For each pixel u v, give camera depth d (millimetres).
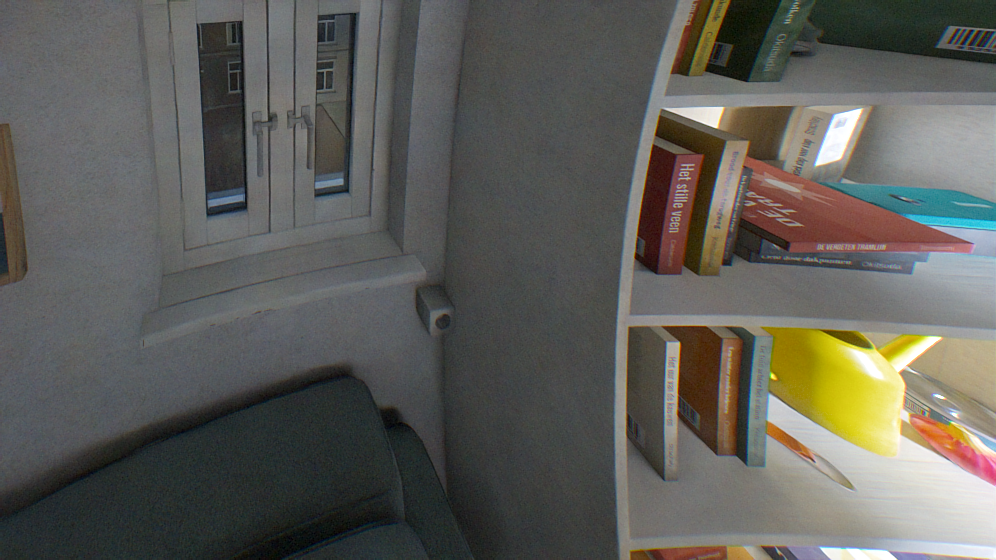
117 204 676
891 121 849
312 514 700
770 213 678
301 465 731
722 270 656
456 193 803
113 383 761
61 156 633
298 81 759
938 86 557
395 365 911
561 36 555
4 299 674
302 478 720
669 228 614
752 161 799
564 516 698
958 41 640
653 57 465
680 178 595
